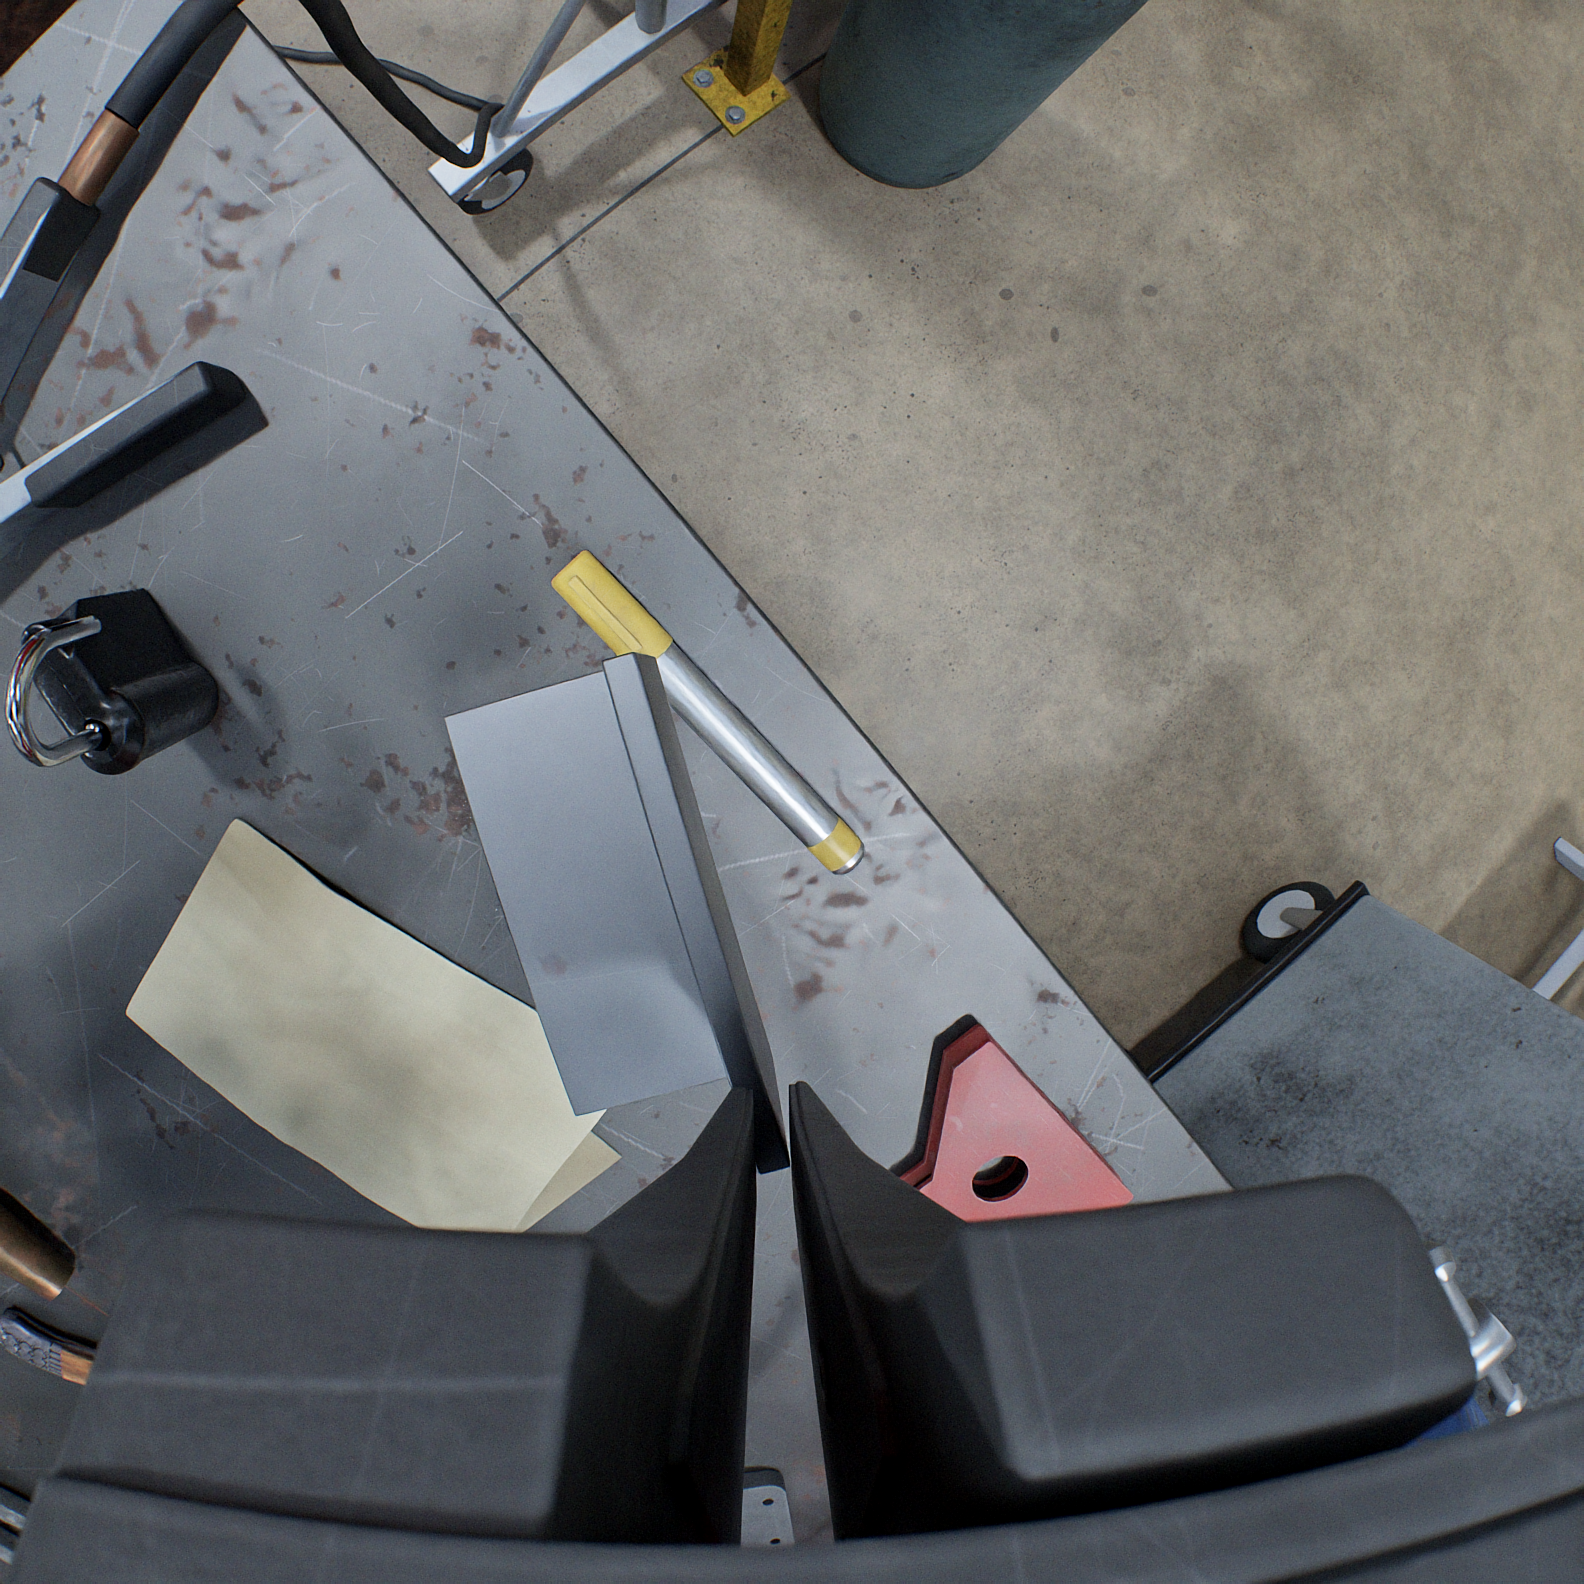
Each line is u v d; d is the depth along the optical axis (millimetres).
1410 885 1437
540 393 288
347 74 921
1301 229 1138
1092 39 659
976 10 632
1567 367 1253
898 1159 381
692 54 979
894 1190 91
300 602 291
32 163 237
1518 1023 874
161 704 254
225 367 268
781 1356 402
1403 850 1416
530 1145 351
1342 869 1402
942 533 1174
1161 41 1046
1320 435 1217
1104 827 1311
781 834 337
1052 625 1226
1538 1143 763
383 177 262
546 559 301
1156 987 1396
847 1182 94
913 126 866
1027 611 1216
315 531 287
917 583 1185
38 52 227
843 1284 71
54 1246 334
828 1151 105
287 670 296
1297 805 1357
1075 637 1235
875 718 1220
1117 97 1060
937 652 1211
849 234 1064
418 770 312
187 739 296
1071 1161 378
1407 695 1344
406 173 966
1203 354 1164
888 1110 374
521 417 289
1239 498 1222
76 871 299
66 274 250
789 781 318
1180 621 1253
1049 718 1257
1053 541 1198
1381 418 1225
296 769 305
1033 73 716
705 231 1039
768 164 1028
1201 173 1101
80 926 304
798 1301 394
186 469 274
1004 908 358
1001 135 891
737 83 974
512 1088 343
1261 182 1114
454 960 330
